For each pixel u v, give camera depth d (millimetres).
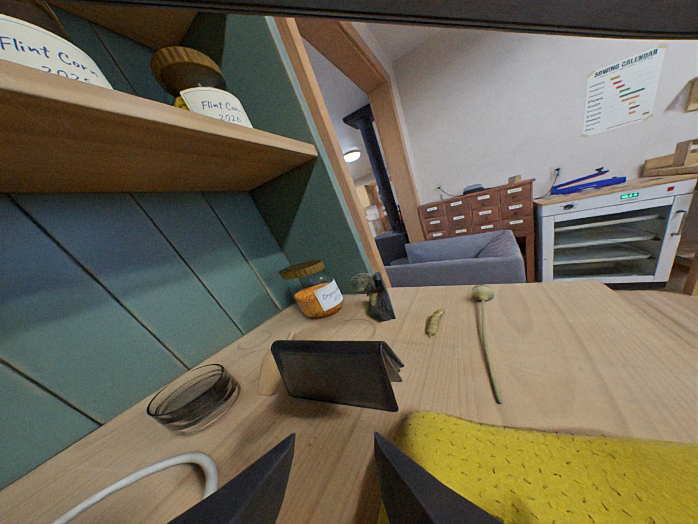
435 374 188
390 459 67
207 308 326
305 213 378
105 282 242
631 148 1319
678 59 1098
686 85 1128
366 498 117
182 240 309
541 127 1435
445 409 155
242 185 360
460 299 309
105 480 166
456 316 269
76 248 227
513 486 94
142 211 275
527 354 185
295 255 452
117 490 154
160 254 286
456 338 228
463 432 120
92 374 227
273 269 436
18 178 178
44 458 198
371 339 265
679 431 112
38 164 166
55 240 218
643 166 1337
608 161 1388
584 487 90
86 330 227
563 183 1407
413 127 1741
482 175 1716
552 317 223
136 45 290
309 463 142
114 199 255
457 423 126
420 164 1864
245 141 212
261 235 421
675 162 1172
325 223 371
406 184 1660
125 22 264
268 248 432
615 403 132
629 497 84
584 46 1196
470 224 1600
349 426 160
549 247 1384
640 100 1212
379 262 948
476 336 223
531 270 1588
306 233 403
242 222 390
